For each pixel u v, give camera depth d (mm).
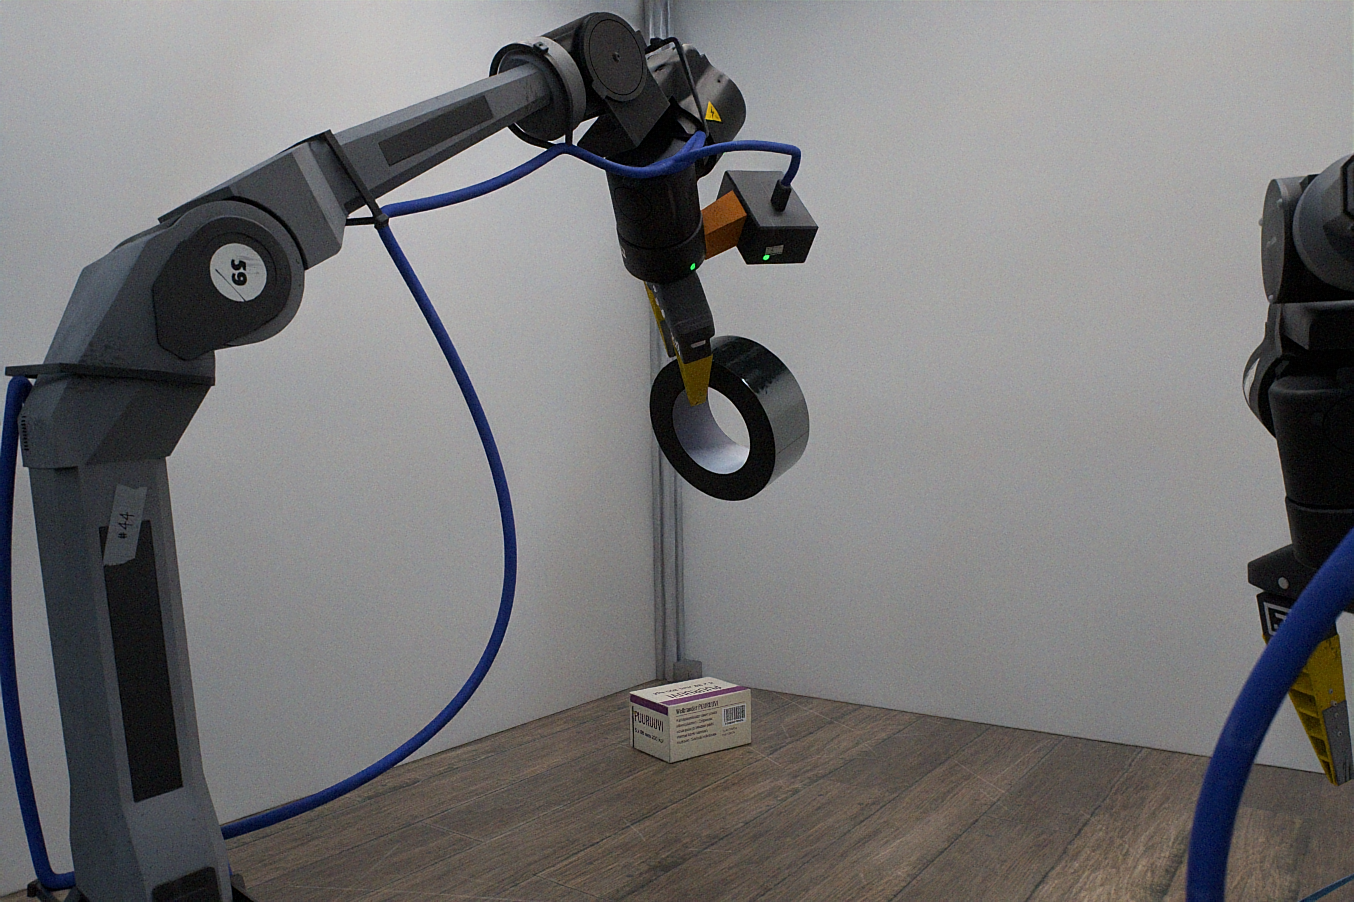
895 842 816
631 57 582
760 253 669
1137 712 1045
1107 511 1059
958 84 1141
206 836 396
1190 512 1011
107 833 380
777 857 793
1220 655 997
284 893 739
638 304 1358
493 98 518
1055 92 1078
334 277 971
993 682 1136
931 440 1173
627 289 1339
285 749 926
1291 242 412
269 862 794
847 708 1221
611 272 1312
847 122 1225
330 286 967
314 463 953
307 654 945
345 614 980
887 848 805
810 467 1269
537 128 568
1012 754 1032
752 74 1303
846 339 1234
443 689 1080
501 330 1152
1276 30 952
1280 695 159
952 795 920
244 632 893
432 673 1068
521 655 1176
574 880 757
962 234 1144
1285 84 949
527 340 1186
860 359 1224
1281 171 954
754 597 1323
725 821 869
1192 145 1000
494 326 1143
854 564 1236
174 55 840
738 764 1021
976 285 1136
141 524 389
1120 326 1046
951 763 1009
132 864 377
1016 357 1112
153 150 827
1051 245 1086
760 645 1320
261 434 908
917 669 1191
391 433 1026
